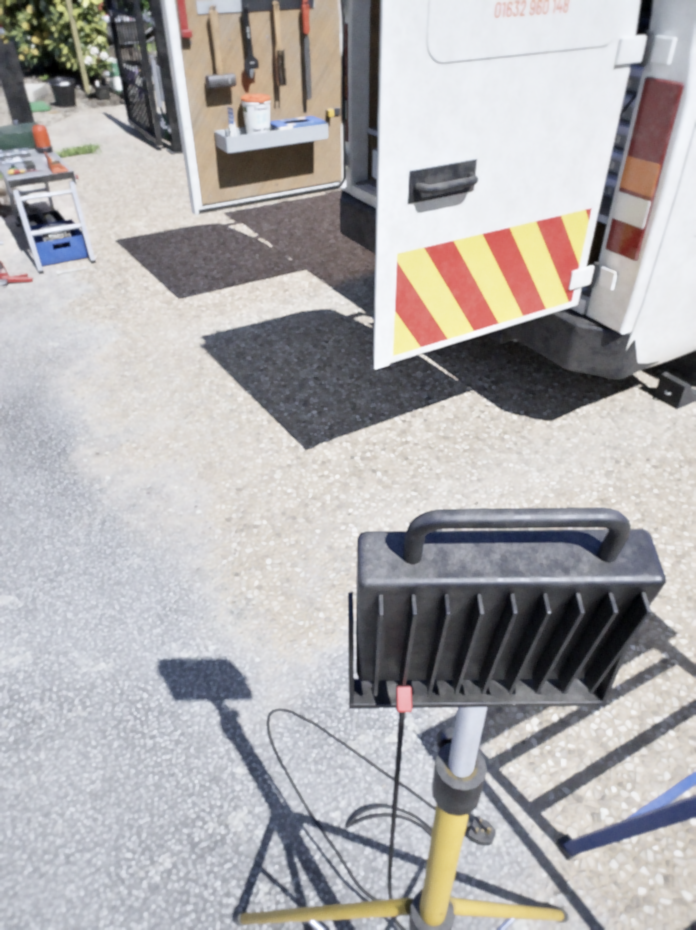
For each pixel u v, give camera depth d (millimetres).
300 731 1650
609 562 413
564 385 2893
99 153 5956
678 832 1462
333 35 2842
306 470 2447
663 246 2024
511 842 1447
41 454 2531
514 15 1549
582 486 2369
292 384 2911
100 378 2958
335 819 1487
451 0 1455
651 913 1342
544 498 2320
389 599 417
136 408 2771
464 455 2512
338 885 1384
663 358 2409
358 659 490
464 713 539
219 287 3706
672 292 2163
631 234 2029
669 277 2115
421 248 1775
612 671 502
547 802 1513
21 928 1327
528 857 1424
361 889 1371
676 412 2728
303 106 2937
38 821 1487
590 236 2086
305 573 2056
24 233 4364
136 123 6430
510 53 1597
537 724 1662
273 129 2861
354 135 3195
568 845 1401
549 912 1223
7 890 1380
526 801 1515
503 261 1952
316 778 1559
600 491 2348
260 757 1599
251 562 2093
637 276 2068
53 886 1385
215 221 4542
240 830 1470
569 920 1333
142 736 1642
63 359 3092
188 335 3269
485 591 410
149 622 1913
